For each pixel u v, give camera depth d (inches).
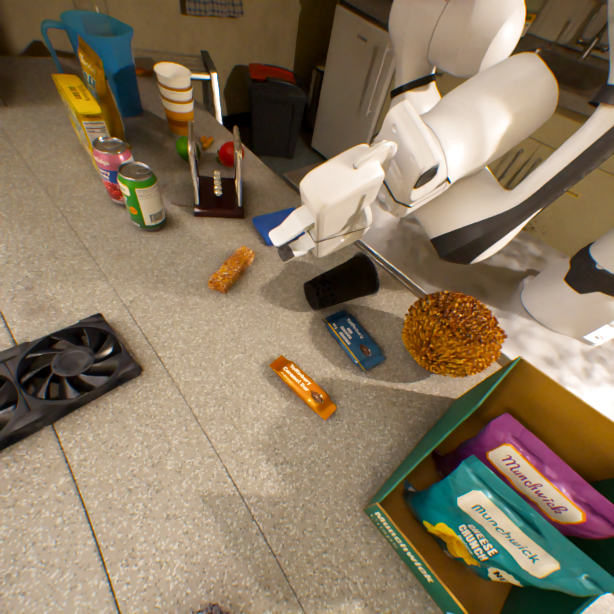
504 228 15.95
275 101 93.43
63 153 31.47
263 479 17.71
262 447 18.62
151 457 17.59
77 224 26.61
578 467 18.54
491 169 74.72
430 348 21.96
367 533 17.09
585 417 16.94
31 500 16.08
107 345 20.01
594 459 17.71
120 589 14.75
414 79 28.96
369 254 31.97
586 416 16.88
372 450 19.49
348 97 92.72
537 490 14.62
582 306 26.46
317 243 15.71
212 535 16.09
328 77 95.25
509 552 13.69
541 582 13.22
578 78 72.76
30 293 22.36
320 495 17.70
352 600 15.60
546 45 75.46
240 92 106.54
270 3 96.57
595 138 13.66
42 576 14.75
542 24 78.82
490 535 13.95
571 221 68.57
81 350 19.52
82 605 14.40
